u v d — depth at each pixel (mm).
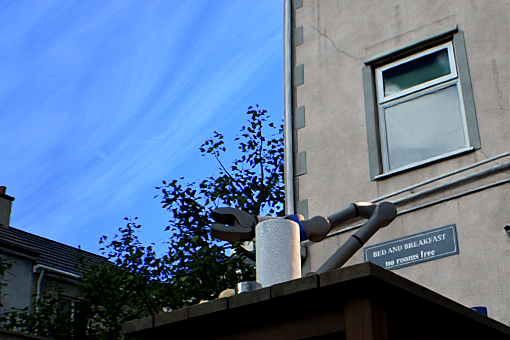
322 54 7640
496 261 5980
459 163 6410
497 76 6460
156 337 1744
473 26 6748
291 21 8044
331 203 7004
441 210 6372
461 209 6275
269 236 1718
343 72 7409
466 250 6145
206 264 10661
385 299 1567
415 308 1704
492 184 6162
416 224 6460
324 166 7177
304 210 7142
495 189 6163
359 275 1426
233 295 1579
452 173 6286
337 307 1512
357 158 6996
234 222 1894
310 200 7147
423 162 6549
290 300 1544
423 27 7049
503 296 5865
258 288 1630
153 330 1713
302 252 6920
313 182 7191
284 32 8048
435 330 1785
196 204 11523
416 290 1605
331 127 7275
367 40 7371
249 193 11616
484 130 6374
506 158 6190
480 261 6052
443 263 6220
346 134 7150
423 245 6359
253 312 1619
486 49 6600
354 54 7405
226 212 1885
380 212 2059
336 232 6845
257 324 1608
